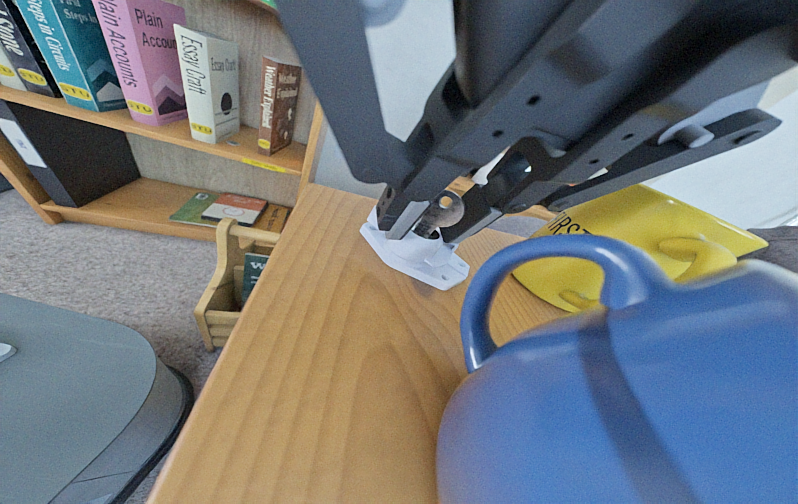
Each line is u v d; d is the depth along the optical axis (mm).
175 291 627
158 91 491
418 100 729
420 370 87
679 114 51
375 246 134
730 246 105
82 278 571
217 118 526
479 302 80
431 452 68
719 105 64
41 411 234
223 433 56
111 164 681
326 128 685
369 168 63
